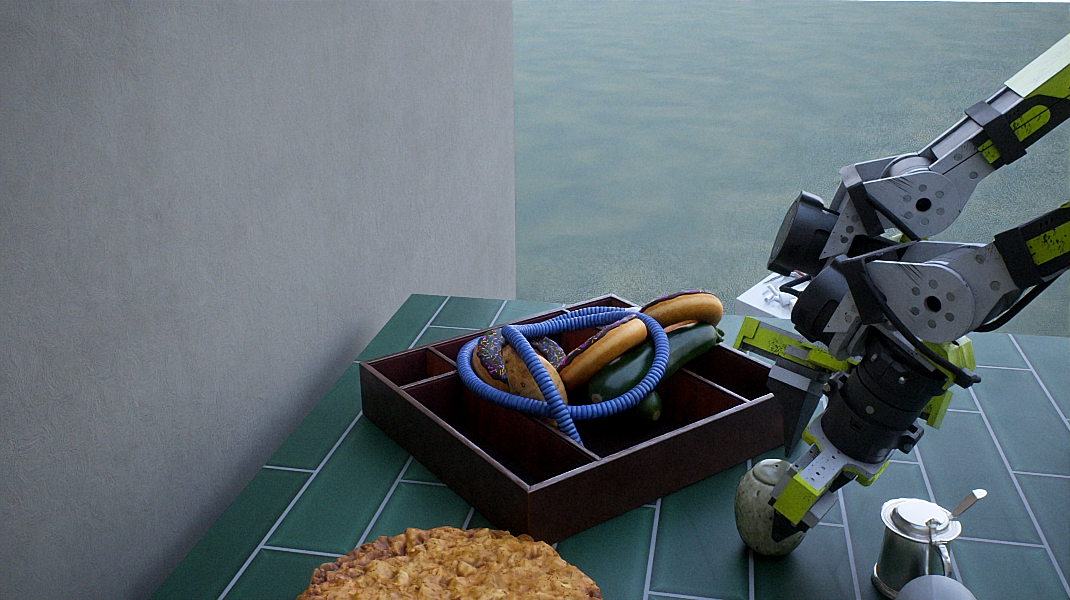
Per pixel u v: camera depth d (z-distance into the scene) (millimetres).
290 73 1117
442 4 1727
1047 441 1018
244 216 1025
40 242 710
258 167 1050
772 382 865
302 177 1167
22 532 709
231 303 1008
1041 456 990
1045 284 664
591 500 866
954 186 780
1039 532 869
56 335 734
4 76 663
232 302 1010
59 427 744
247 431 1062
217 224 969
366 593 758
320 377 1262
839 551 844
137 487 855
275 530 876
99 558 805
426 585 763
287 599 788
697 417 1029
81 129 749
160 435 887
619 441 1013
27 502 712
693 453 931
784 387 858
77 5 735
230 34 972
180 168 894
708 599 786
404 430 996
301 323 1190
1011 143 758
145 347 854
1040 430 1040
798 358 865
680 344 1018
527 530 832
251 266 1048
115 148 793
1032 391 1125
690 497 923
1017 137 756
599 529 876
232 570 823
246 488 941
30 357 706
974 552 842
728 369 1088
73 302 751
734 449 967
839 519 889
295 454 1000
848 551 844
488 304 1382
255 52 1028
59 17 716
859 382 733
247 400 1057
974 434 1033
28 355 704
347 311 1346
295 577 814
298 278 1173
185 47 890
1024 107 750
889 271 683
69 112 733
